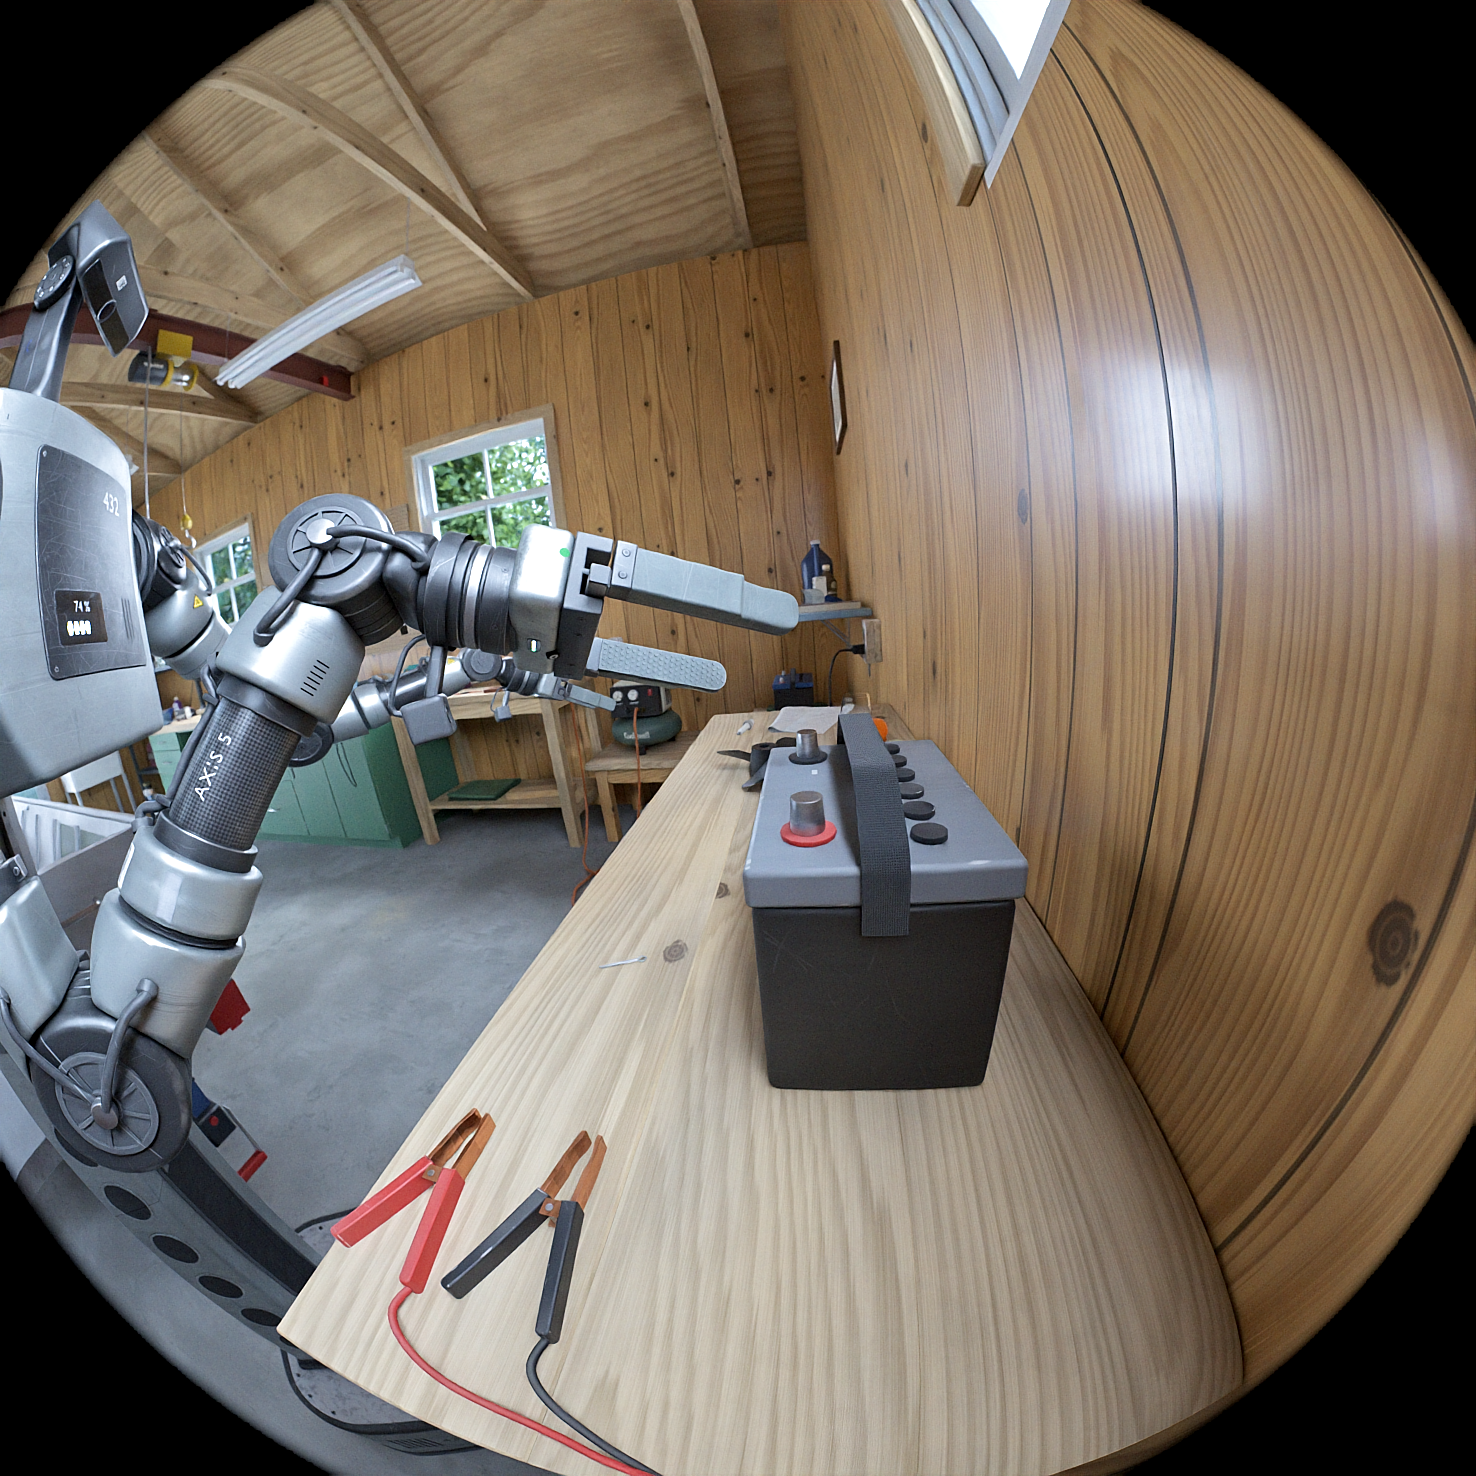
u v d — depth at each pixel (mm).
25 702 166
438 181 1564
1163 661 226
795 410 2283
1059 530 324
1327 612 119
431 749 2947
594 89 1269
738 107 1400
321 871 2427
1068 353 261
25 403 116
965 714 600
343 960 1682
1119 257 179
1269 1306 63
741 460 2391
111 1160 106
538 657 308
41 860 901
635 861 578
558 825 2812
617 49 1089
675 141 1556
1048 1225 169
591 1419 106
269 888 2246
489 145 1448
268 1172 804
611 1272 177
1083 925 318
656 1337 147
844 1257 178
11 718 153
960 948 229
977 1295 146
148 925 160
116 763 2950
